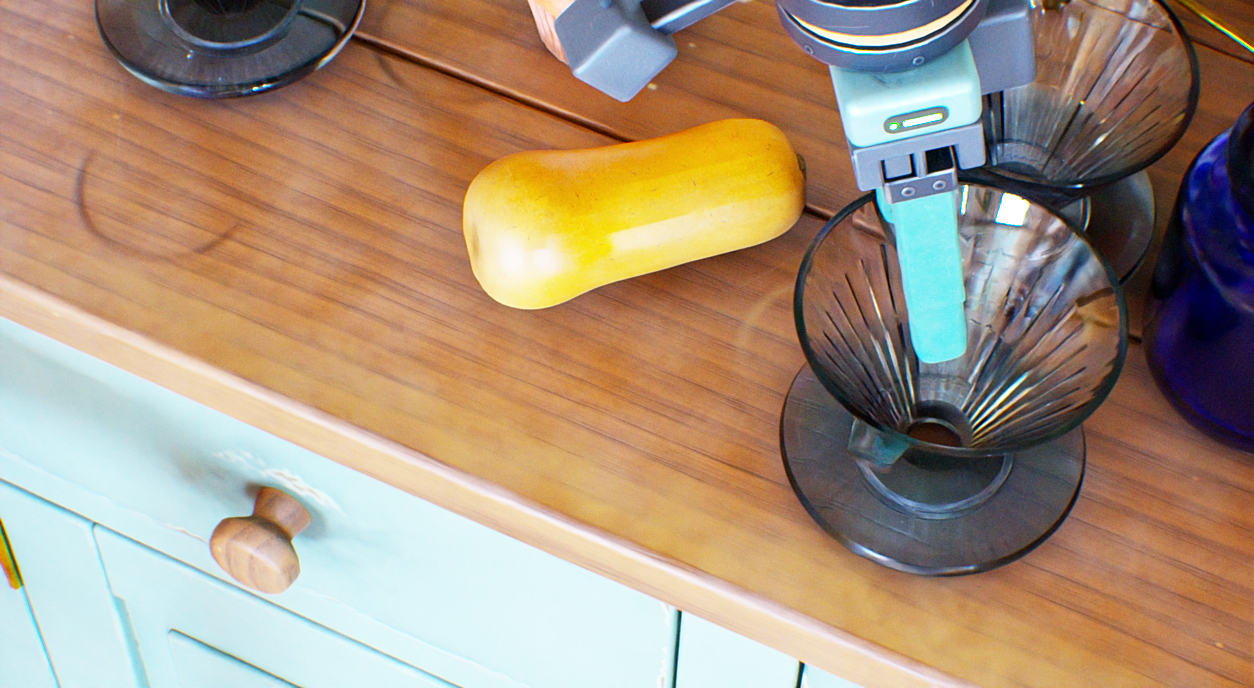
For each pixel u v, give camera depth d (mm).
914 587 917
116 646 1286
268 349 967
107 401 1069
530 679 1094
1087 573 922
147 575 1196
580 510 932
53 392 1086
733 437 951
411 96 1038
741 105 1040
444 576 1053
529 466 941
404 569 1065
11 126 1024
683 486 938
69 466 1138
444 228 1001
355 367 964
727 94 1043
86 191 1007
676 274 992
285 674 1237
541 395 959
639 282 989
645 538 926
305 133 1026
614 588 995
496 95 1041
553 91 1042
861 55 719
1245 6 1080
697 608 932
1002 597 916
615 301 984
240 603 1172
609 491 936
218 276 985
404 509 1023
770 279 992
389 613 1106
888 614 911
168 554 1172
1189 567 925
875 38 712
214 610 1192
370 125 1029
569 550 941
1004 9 736
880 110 722
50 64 1043
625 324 978
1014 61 752
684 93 1043
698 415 956
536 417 953
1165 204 1018
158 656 1295
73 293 979
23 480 1180
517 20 1063
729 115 1037
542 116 1034
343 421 950
